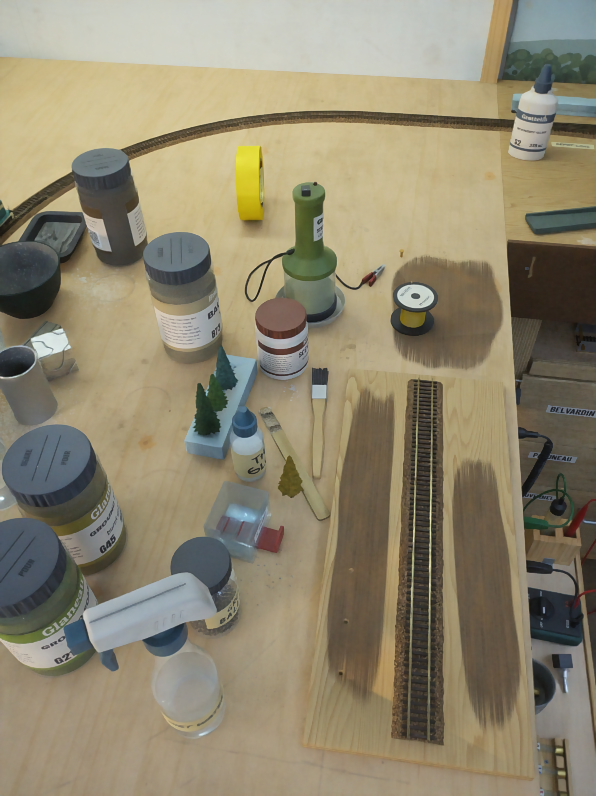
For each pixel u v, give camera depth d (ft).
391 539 2.373
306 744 1.944
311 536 2.432
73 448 2.066
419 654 2.085
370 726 1.969
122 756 1.966
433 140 4.294
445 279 3.373
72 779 1.929
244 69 5.053
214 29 4.877
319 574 2.333
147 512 2.513
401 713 1.977
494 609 2.195
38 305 3.134
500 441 2.648
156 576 2.341
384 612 2.197
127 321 3.217
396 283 3.361
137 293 3.353
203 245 2.740
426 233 3.635
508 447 2.677
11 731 2.017
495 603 2.209
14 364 2.754
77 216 3.681
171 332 2.879
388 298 3.288
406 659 2.076
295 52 4.903
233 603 2.093
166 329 2.882
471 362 2.989
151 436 2.751
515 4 4.506
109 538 2.266
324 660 2.099
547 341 4.419
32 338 2.943
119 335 3.153
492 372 2.948
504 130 4.350
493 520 2.414
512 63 4.753
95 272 3.471
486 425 2.703
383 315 3.208
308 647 2.166
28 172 4.138
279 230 3.681
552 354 4.340
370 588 2.252
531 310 3.821
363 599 2.227
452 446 2.637
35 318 3.245
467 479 2.532
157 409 2.847
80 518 2.091
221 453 2.630
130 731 2.011
